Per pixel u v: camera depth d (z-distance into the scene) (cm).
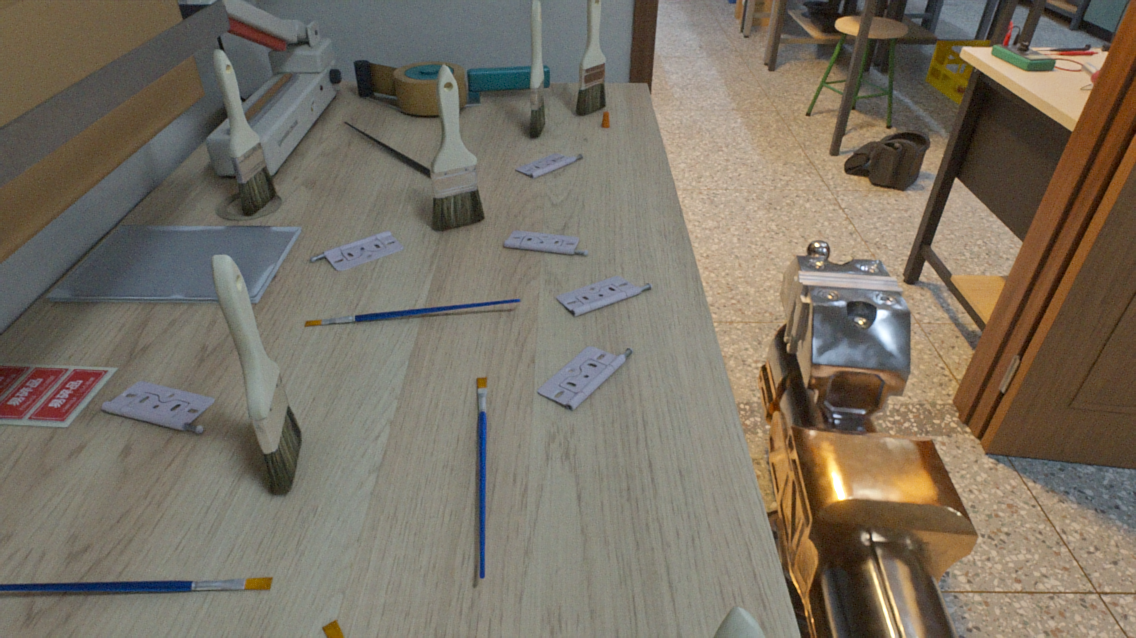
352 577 44.4
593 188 88.4
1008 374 163.3
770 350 163.2
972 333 211.7
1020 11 530.1
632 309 67.6
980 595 142.2
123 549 46.0
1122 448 165.0
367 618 42.2
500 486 50.3
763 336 210.2
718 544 46.4
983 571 146.6
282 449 48.7
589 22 101.3
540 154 96.8
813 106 351.4
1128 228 134.7
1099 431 163.2
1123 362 151.7
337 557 45.5
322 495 49.6
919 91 385.4
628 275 72.4
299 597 43.3
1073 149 143.5
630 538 46.8
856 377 127.0
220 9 64.4
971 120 199.7
